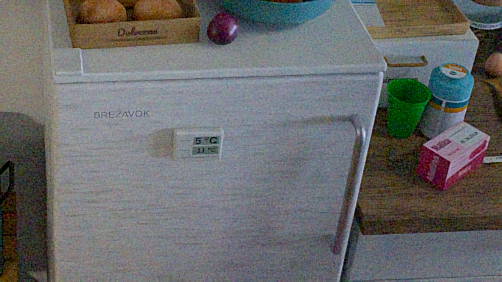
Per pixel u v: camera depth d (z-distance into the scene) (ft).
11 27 7.319
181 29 5.280
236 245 5.835
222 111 5.270
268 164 5.494
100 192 5.550
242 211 5.684
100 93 5.165
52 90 5.180
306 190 5.617
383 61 5.172
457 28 6.402
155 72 5.113
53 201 5.635
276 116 5.307
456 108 6.215
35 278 8.805
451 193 5.958
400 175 6.101
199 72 5.122
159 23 5.244
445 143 5.994
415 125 6.344
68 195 5.551
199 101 5.226
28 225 8.442
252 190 5.597
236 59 5.200
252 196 5.623
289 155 5.465
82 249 5.792
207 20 5.532
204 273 5.954
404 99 6.441
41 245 8.581
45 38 6.282
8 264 7.470
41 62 7.507
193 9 5.390
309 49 5.274
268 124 5.335
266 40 5.353
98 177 5.487
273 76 5.185
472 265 6.113
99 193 5.554
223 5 5.460
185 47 5.301
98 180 5.500
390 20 6.563
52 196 5.821
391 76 6.505
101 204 5.601
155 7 5.319
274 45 5.310
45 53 6.415
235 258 5.895
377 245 5.976
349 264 6.112
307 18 5.334
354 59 5.190
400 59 6.431
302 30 5.435
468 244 6.008
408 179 6.069
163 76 5.123
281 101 5.252
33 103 7.720
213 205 5.647
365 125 5.372
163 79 5.143
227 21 5.235
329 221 5.762
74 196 5.558
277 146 5.425
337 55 5.223
